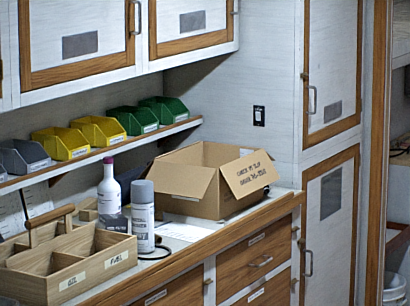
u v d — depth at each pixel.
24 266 2.752
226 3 3.625
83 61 2.964
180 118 3.760
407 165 4.730
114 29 3.082
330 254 4.061
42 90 2.822
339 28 3.899
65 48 2.887
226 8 3.629
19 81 2.736
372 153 4.204
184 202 3.417
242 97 3.761
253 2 3.666
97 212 3.397
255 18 3.674
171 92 3.906
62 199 3.467
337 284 4.160
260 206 3.525
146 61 3.238
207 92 3.829
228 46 3.664
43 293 2.632
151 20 3.236
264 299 3.595
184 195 3.307
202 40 3.510
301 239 3.783
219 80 3.794
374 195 4.235
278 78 3.675
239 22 3.708
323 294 4.048
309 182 3.815
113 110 3.644
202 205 3.385
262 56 3.690
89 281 2.777
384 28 4.075
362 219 4.295
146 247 3.057
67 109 3.438
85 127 3.421
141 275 2.851
